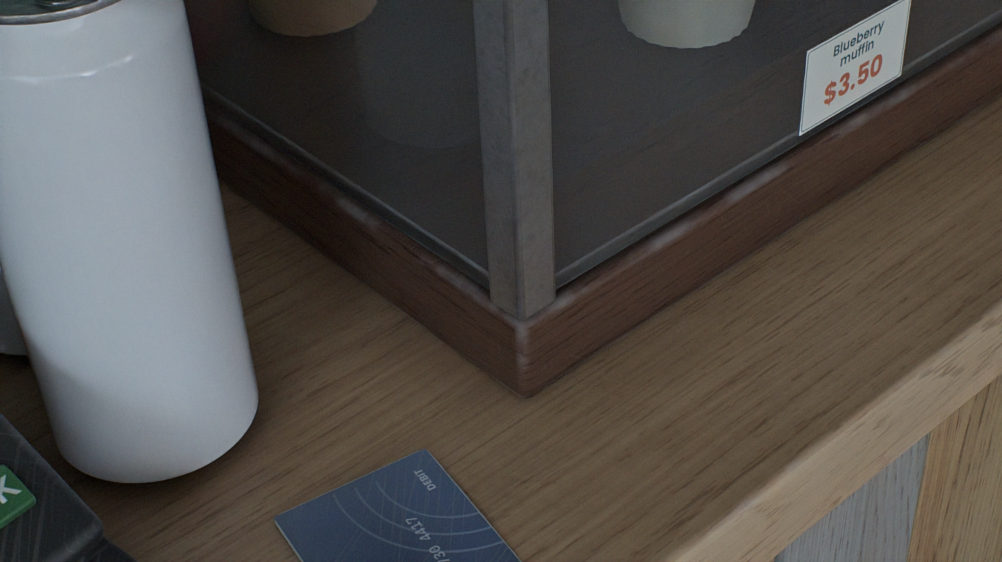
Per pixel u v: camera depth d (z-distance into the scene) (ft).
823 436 1.586
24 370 1.715
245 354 1.563
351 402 1.653
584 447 1.585
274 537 1.502
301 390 1.672
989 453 2.247
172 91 1.327
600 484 1.543
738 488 1.531
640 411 1.626
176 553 1.490
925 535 2.217
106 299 1.390
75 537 1.308
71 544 1.304
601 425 1.611
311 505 1.529
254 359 1.716
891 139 1.930
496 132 1.444
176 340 1.448
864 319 1.733
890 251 1.831
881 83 1.881
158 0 1.308
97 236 1.347
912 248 1.834
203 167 1.404
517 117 1.418
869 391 1.637
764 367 1.674
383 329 1.749
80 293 1.384
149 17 1.292
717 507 1.512
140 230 1.361
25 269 1.385
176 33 1.317
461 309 1.649
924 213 1.890
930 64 1.948
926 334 1.708
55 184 1.310
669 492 1.530
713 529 1.493
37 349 1.459
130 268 1.378
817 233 1.865
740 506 1.514
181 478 1.571
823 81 1.786
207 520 1.523
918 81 1.924
